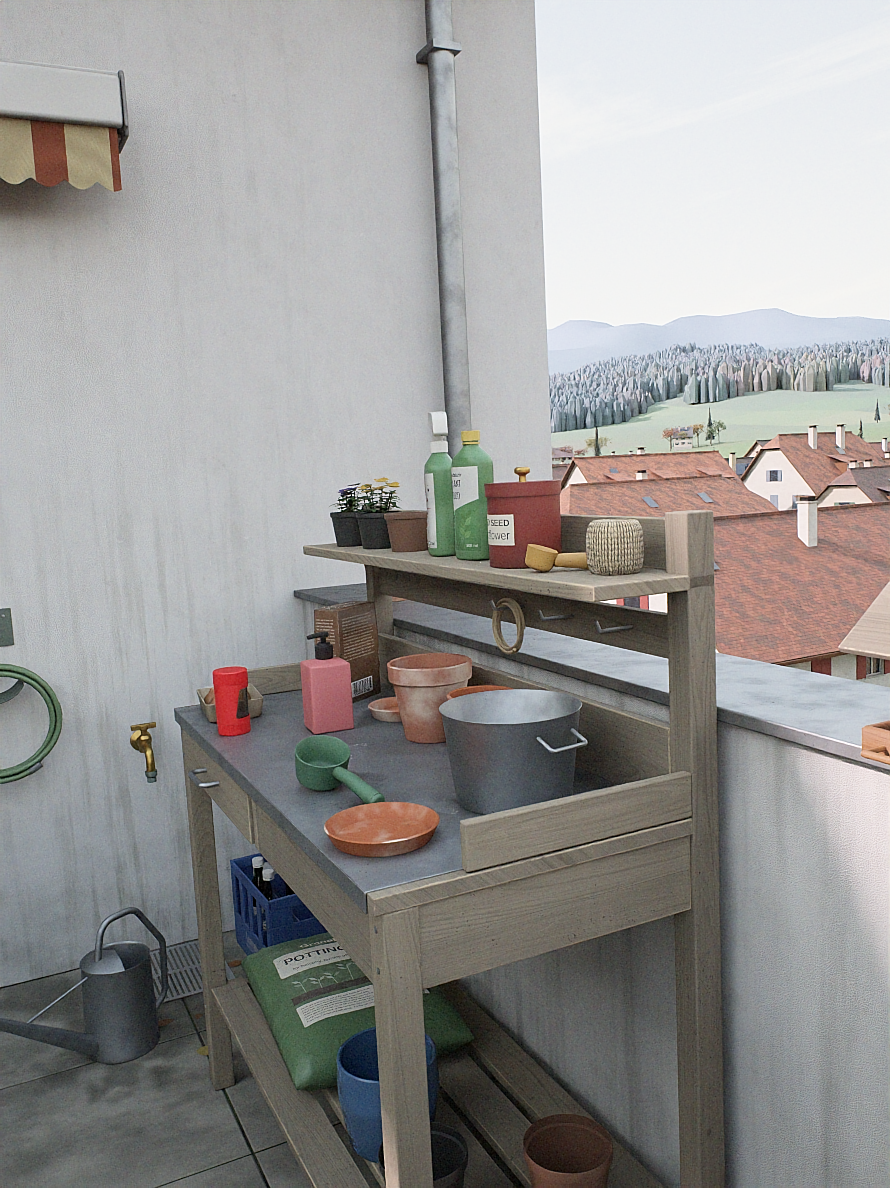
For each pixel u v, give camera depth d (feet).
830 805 3.888
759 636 119.796
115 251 8.690
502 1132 5.372
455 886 3.777
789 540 138.137
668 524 4.220
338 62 9.413
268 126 9.177
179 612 9.214
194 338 9.053
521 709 4.889
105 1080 7.354
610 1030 5.484
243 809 5.410
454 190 9.667
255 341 9.301
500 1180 5.011
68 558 8.744
